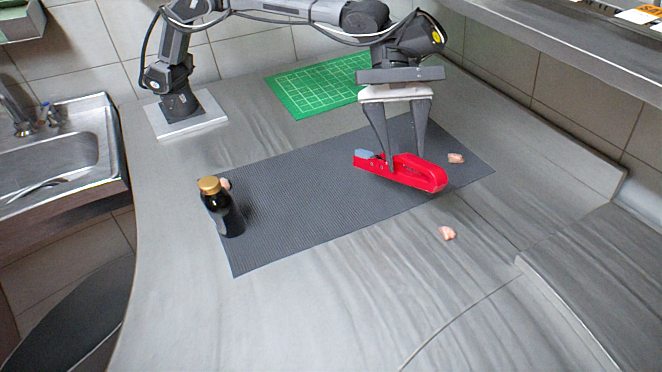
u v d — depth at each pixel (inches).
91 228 46.22
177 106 36.64
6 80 35.62
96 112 39.37
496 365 20.23
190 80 44.13
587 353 20.81
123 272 48.00
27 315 47.89
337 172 31.80
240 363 20.65
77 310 46.67
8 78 35.62
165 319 22.28
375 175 31.45
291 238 26.11
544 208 28.01
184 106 36.97
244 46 45.32
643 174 26.31
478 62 37.80
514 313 21.67
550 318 21.58
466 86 39.00
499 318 21.48
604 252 23.42
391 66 27.38
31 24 30.80
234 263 24.32
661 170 25.08
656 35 15.37
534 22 17.15
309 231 26.67
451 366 20.14
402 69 25.08
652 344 20.41
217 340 21.33
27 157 35.42
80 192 30.40
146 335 21.97
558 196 28.95
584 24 16.87
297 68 46.26
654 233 24.51
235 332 21.45
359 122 37.46
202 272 23.95
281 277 23.56
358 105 39.79
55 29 35.74
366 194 29.72
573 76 29.22
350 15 26.97
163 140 35.33
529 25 16.90
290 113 38.87
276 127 37.04
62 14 35.53
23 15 31.08
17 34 30.65
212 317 22.03
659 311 21.31
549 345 20.83
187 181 30.92
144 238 26.11
